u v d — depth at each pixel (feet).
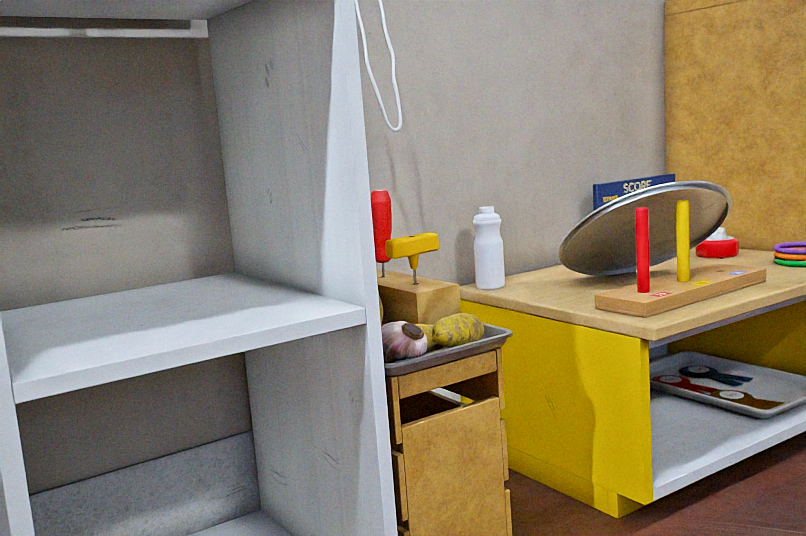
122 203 3.627
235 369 4.013
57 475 3.593
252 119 3.447
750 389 4.909
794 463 4.322
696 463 3.962
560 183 5.133
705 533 3.681
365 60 3.915
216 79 3.707
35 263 3.453
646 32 5.432
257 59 3.312
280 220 3.374
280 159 3.282
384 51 4.309
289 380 3.556
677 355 5.491
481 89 4.701
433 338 3.234
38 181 3.428
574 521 3.866
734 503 3.936
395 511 3.059
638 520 3.834
